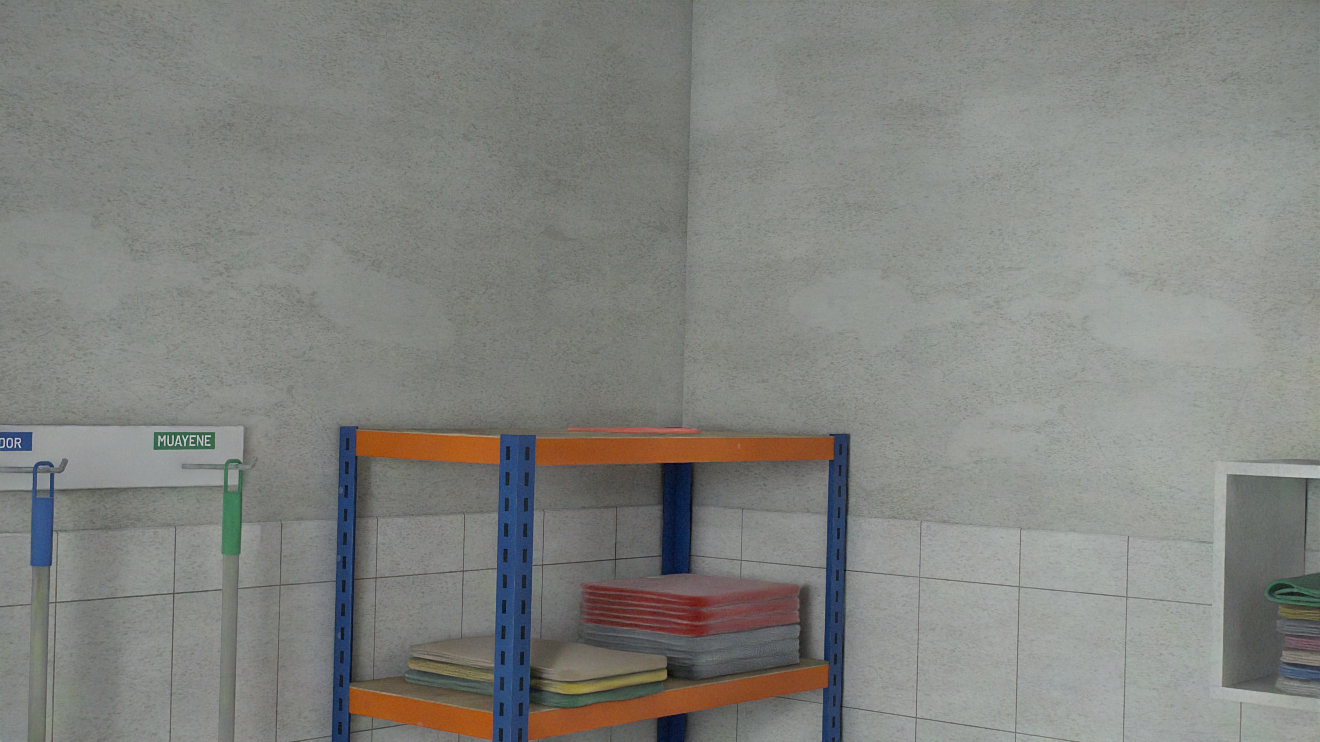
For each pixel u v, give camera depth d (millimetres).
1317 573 2780
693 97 3777
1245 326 3039
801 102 3608
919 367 3427
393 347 3187
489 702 2940
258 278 2970
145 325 2811
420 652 3112
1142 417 3148
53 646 2691
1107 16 3206
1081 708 3197
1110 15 3203
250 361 2960
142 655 2805
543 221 3462
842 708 3505
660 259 3716
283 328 3009
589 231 3557
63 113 2701
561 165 3496
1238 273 3048
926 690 3391
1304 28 2988
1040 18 3287
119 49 2771
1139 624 3134
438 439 2940
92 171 2739
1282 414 2996
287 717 3014
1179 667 3087
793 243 3612
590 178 3558
